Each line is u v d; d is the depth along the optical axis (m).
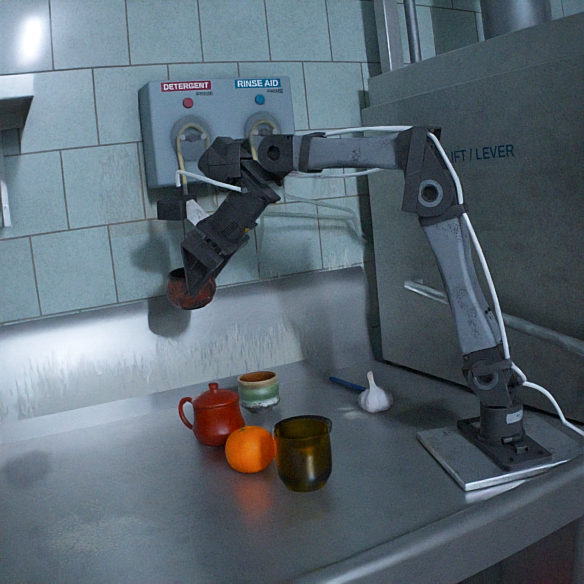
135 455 1.037
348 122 1.429
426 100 1.167
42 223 1.156
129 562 0.701
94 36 1.161
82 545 0.745
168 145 1.165
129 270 1.241
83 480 0.946
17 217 1.133
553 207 0.936
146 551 0.726
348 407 1.179
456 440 0.937
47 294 1.172
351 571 0.606
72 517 0.822
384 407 1.118
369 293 1.491
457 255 0.860
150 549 0.730
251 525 0.774
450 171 0.857
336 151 0.910
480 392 0.866
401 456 0.935
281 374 1.378
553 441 0.879
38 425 1.155
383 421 1.087
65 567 0.692
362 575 0.607
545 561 1.065
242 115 1.224
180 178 1.181
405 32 1.478
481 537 0.677
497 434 0.872
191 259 1.031
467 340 0.874
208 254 0.996
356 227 1.463
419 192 0.857
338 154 0.909
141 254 1.249
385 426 1.063
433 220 0.864
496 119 1.013
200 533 0.763
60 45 1.133
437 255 0.873
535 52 0.939
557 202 0.927
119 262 1.230
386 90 1.320
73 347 1.175
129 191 1.226
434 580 0.652
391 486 0.841
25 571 0.683
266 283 1.367
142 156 1.230
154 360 1.248
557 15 1.718
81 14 1.144
